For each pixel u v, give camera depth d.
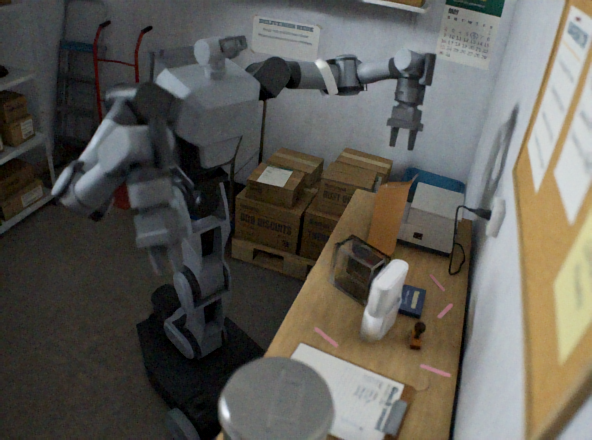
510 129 1.519
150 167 0.850
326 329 1.253
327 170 2.472
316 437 0.746
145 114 1.094
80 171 1.018
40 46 2.942
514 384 0.708
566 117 0.772
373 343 1.229
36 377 1.881
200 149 1.276
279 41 2.698
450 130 2.642
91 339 2.122
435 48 2.442
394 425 1.005
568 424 0.457
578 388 0.428
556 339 0.546
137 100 1.068
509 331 0.848
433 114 2.629
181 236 0.860
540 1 1.420
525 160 1.061
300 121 2.918
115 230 2.858
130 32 2.973
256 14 2.657
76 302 2.304
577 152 0.661
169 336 1.892
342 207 2.462
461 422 0.990
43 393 1.821
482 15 2.274
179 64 1.248
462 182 2.705
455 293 1.437
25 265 2.466
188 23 2.815
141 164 0.855
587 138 0.626
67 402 1.811
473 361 1.088
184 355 1.840
